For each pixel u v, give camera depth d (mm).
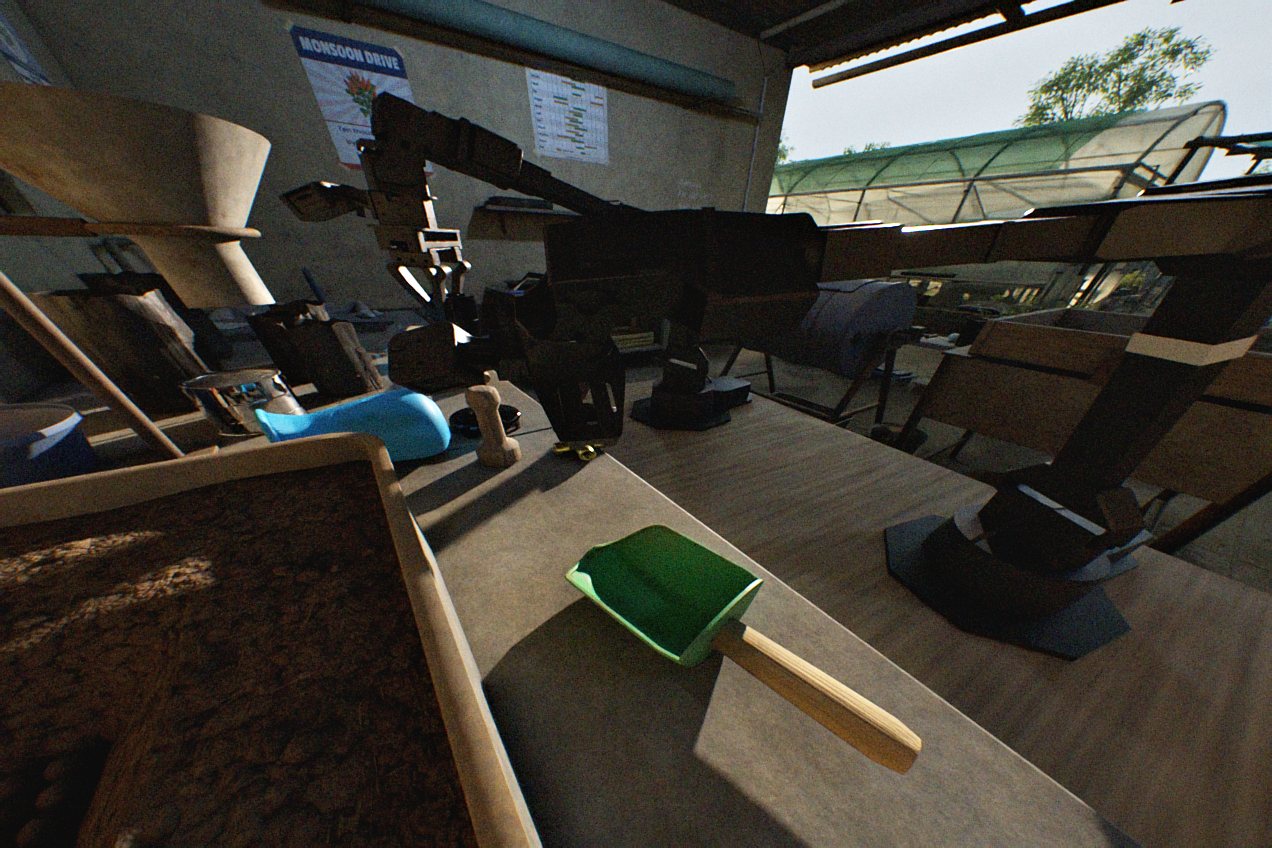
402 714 141
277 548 212
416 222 398
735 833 185
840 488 594
